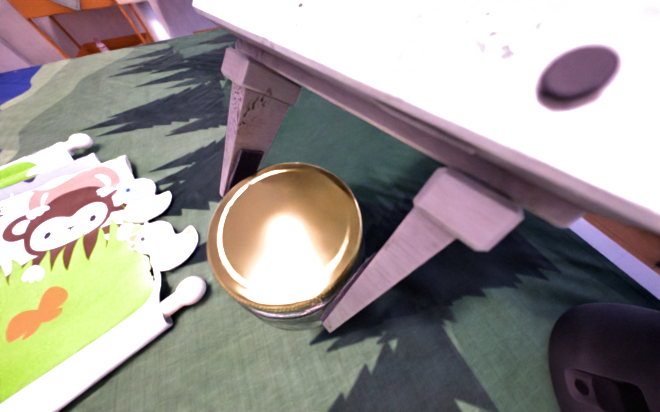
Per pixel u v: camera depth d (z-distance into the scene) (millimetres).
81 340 175
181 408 159
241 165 108
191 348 180
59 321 183
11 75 486
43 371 164
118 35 1431
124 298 194
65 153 297
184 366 173
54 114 389
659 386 117
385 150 307
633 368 129
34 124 373
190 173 295
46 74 483
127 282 202
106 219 246
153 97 411
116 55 530
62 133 356
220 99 399
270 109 102
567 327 170
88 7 1066
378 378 165
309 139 327
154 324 174
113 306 189
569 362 155
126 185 262
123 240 231
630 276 203
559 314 185
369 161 296
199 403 160
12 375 162
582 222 237
